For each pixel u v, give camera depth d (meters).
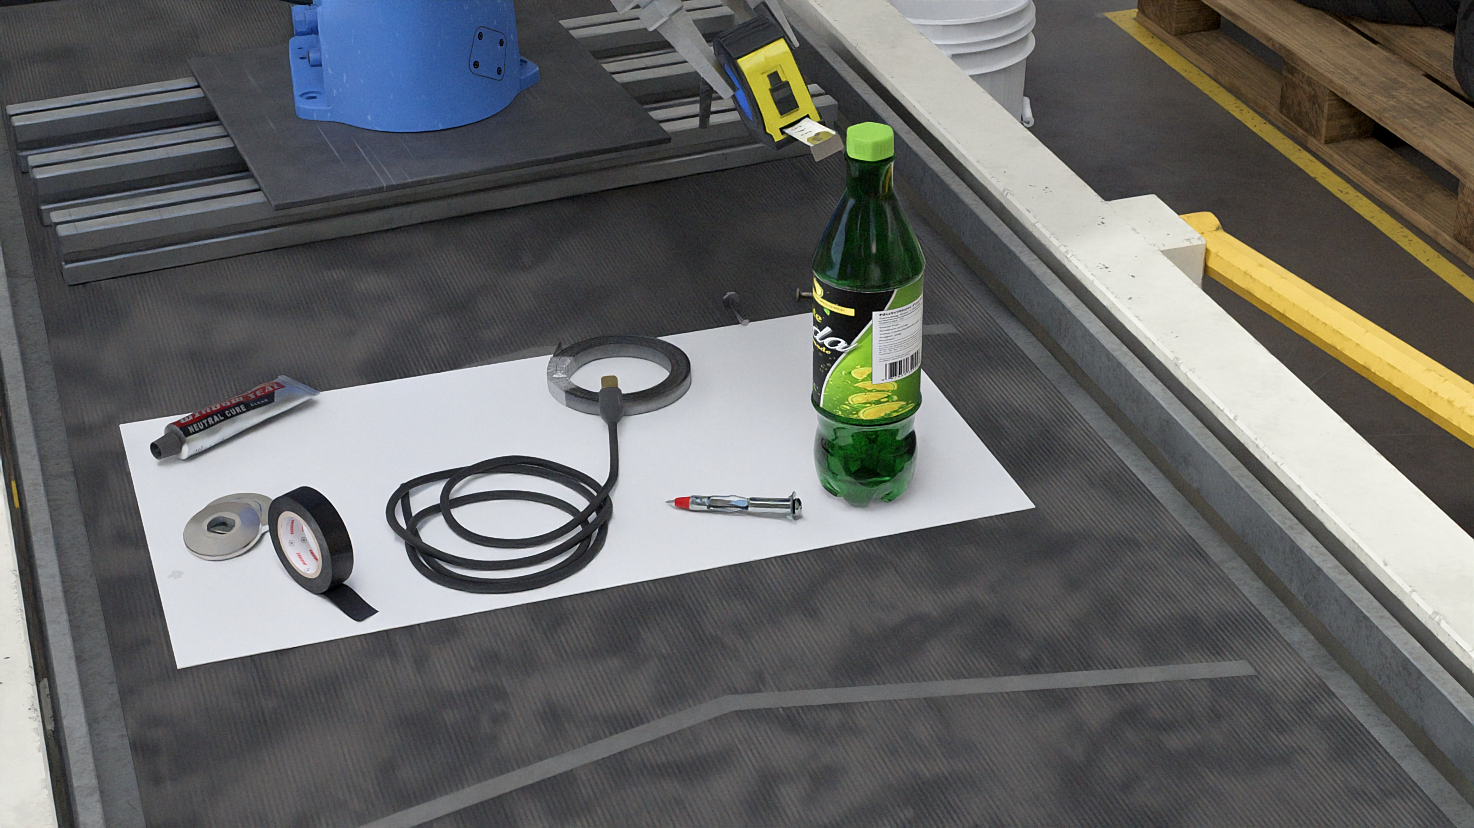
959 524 1.483
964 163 1.821
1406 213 4.033
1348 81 4.163
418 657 1.372
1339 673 1.388
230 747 1.305
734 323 1.706
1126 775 1.276
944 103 1.896
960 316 1.711
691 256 1.795
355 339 1.692
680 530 1.479
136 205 1.783
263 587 1.431
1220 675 1.349
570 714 1.326
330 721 1.323
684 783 1.275
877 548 1.462
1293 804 1.255
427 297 1.744
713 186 1.897
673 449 1.559
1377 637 1.321
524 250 1.806
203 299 1.745
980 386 1.626
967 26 3.846
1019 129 1.852
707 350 1.670
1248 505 1.437
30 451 1.489
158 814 1.258
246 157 1.838
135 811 1.295
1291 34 4.347
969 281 1.805
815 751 1.296
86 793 1.208
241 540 1.460
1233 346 1.559
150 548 1.468
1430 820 1.243
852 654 1.370
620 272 1.774
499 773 1.283
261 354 1.675
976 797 1.262
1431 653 1.400
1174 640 1.378
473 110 1.885
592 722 1.320
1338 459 1.440
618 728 1.315
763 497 1.487
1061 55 4.662
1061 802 1.258
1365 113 4.097
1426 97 4.101
